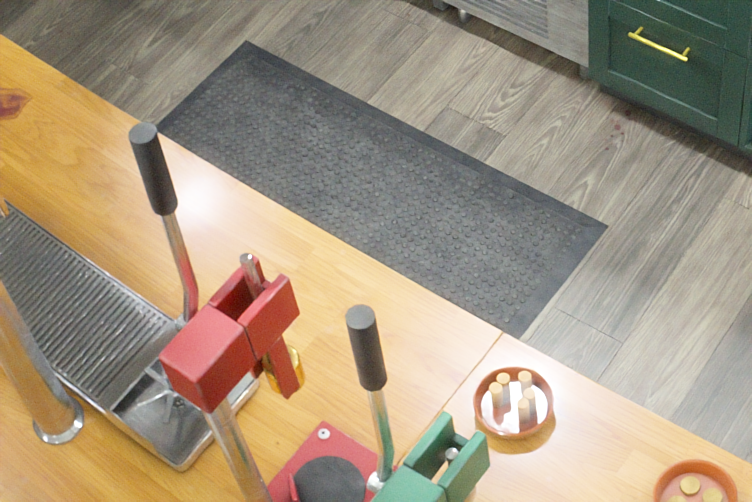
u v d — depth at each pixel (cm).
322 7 391.4
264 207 224.6
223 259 217.3
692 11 324.4
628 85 354.4
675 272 334.4
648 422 200.6
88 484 189.1
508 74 375.7
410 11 390.9
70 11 389.1
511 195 347.3
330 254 218.8
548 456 196.5
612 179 352.8
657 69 345.3
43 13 388.5
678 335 322.6
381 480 147.7
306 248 219.4
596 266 335.0
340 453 193.6
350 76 374.0
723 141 358.7
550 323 323.9
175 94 368.2
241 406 199.2
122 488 189.1
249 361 150.7
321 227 339.0
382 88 371.3
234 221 222.4
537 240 338.4
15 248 216.3
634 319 325.3
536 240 338.4
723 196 350.0
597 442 198.2
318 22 387.4
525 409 196.3
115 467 191.4
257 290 150.9
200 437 192.8
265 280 156.1
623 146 360.0
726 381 314.6
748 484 194.2
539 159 356.5
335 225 339.6
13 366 178.1
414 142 357.9
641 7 331.9
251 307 148.6
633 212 346.1
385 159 353.9
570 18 355.5
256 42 381.8
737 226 343.9
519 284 329.8
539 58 379.9
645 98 354.2
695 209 347.1
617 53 349.6
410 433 198.1
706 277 333.6
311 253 218.8
